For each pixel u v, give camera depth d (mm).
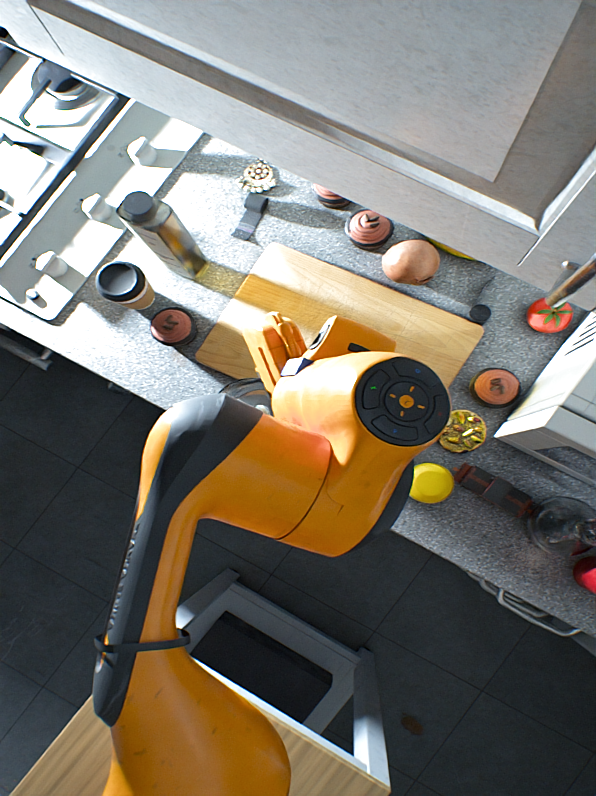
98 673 454
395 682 1833
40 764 1087
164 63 535
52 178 1068
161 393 1050
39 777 1085
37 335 1078
